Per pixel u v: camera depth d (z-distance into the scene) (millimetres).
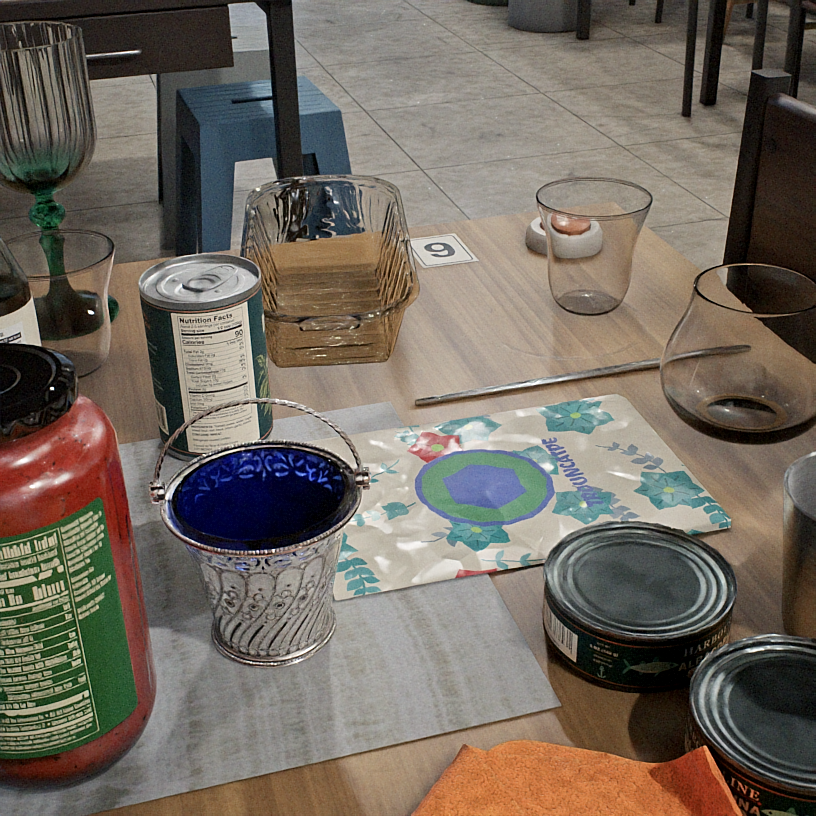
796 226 857
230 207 2296
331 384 768
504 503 647
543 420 721
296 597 519
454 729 504
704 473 671
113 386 772
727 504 644
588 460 682
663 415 727
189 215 2602
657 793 467
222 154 2253
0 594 417
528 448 695
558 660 541
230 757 493
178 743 500
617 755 491
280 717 512
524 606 574
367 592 582
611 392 752
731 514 636
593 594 534
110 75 1952
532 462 682
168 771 487
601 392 753
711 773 446
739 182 909
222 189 2278
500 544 614
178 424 677
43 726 449
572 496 652
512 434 709
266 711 515
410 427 716
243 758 492
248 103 2340
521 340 817
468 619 565
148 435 718
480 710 514
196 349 649
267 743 499
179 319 641
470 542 616
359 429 717
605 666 517
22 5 1858
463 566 598
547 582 537
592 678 525
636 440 699
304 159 2617
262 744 499
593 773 477
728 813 442
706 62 3749
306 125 2283
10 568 413
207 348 649
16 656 431
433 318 849
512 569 599
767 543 614
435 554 607
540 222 968
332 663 541
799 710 470
